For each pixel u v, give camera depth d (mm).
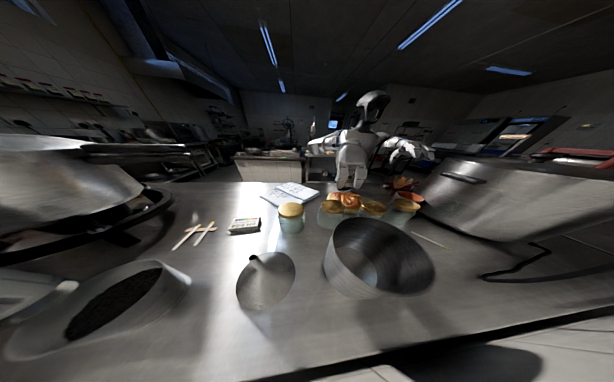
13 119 989
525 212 234
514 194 233
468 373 103
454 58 2292
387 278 183
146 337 141
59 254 222
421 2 1398
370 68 2778
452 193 310
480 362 116
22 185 160
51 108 1157
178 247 248
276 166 1700
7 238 246
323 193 514
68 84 1245
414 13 1523
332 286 198
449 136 4242
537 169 216
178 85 2402
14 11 1011
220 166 3021
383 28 1754
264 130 5772
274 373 124
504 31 1694
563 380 83
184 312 161
